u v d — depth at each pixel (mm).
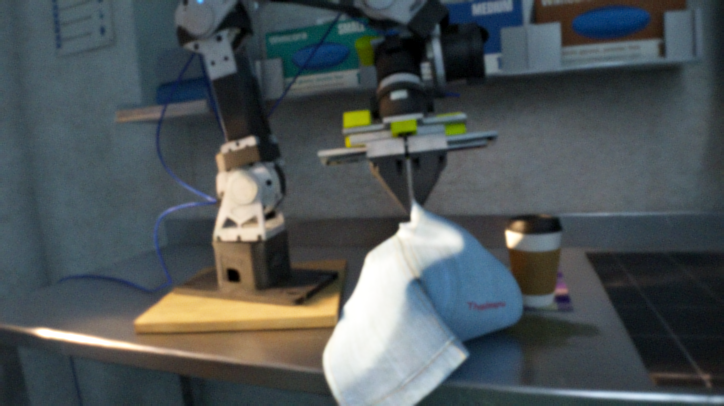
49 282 1285
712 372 368
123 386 1257
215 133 1021
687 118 730
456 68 547
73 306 675
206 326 551
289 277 669
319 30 826
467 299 441
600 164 786
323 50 823
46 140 1200
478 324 454
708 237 734
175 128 1054
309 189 970
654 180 762
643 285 589
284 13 924
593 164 789
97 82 1109
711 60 704
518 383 391
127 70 1073
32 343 586
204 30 583
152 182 1101
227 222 1031
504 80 805
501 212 853
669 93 733
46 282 1275
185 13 588
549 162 812
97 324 596
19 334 593
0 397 676
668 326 464
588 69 699
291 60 853
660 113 742
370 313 470
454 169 868
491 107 829
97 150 1143
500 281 471
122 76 1081
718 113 713
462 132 518
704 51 705
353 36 808
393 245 539
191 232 1068
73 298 714
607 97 765
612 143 774
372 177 922
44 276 1269
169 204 1095
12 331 597
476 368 423
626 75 750
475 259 458
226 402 1141
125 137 1106
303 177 970
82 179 1177
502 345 464
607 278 629
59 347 568
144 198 1117
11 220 1179
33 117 1203
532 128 812
